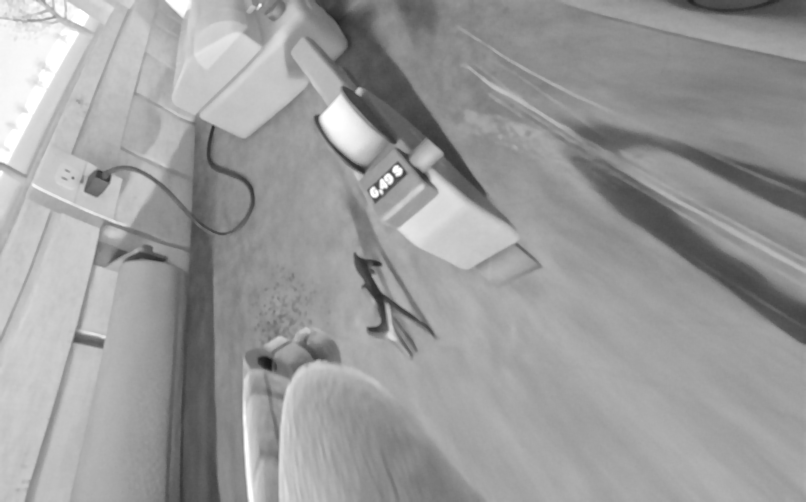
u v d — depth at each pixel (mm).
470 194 162
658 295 146
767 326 137
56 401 260
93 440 213
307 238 289
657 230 150
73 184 385
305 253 279
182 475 267
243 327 279
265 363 95
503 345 162
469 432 163
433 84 270
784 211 142
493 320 166
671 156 156
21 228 375
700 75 163
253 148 463
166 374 233
